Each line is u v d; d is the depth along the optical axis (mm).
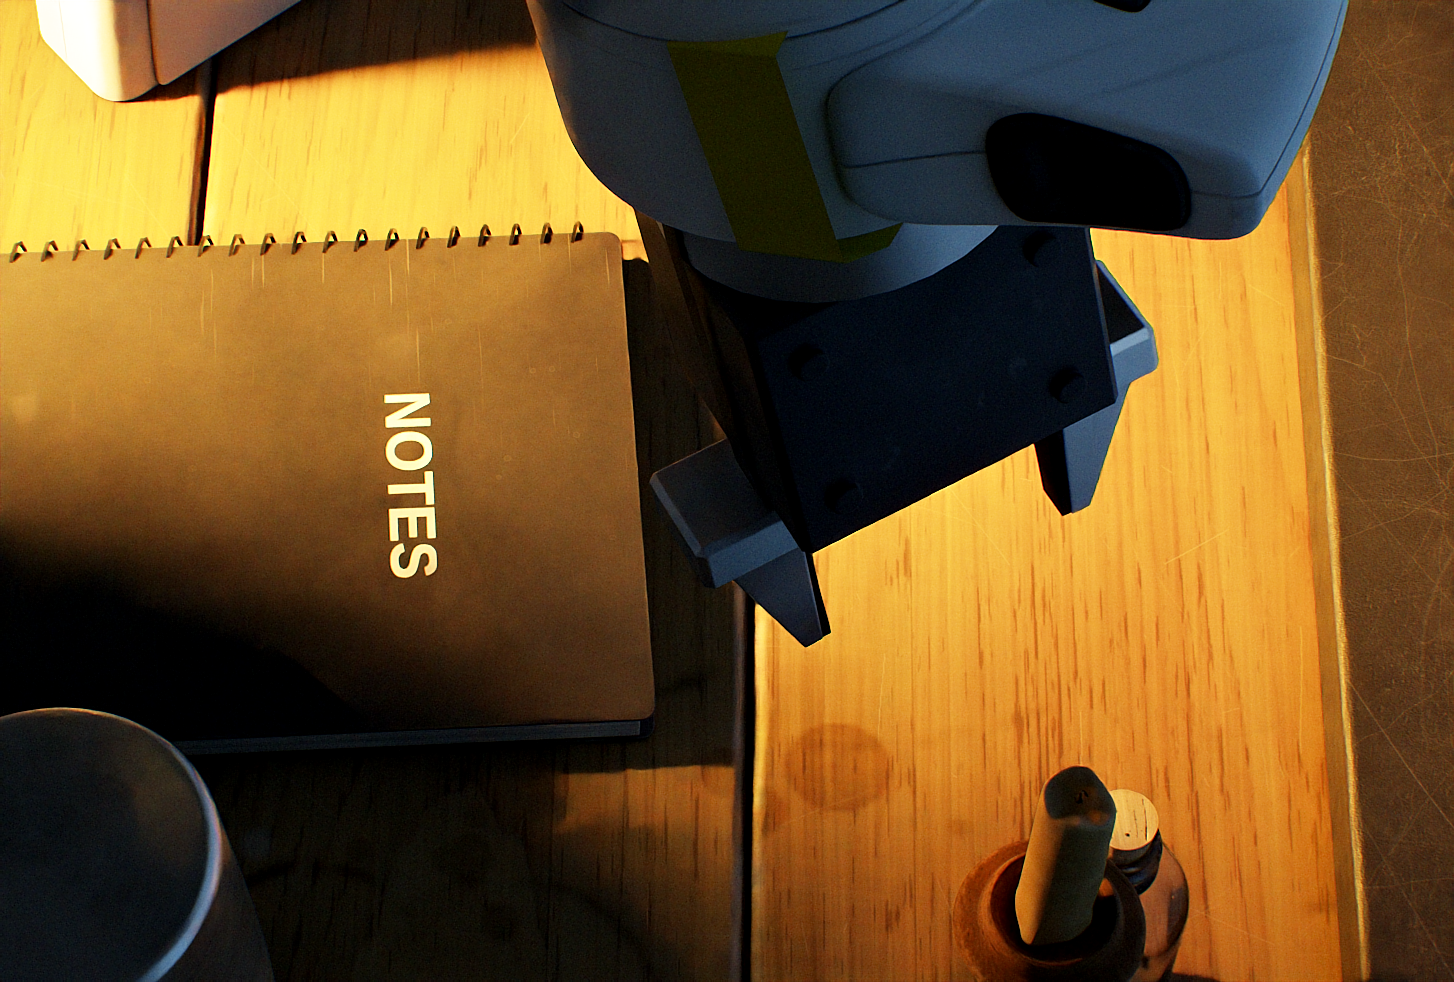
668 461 1130
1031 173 672
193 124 1182
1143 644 1107
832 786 1081
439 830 1070
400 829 1069
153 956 936
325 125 1184
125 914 942
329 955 1050
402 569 1095
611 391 1127
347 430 1117
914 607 1110
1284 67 668
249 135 1181
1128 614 1111
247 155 1177
